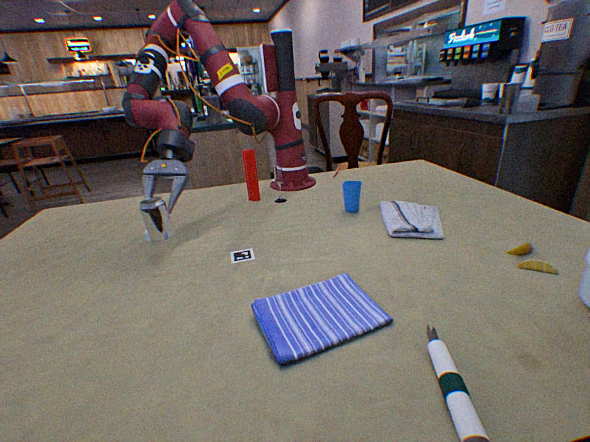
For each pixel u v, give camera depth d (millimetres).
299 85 7684
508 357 514
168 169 899
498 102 2219
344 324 593
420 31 2818
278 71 1217
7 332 656
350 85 4190
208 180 2328
